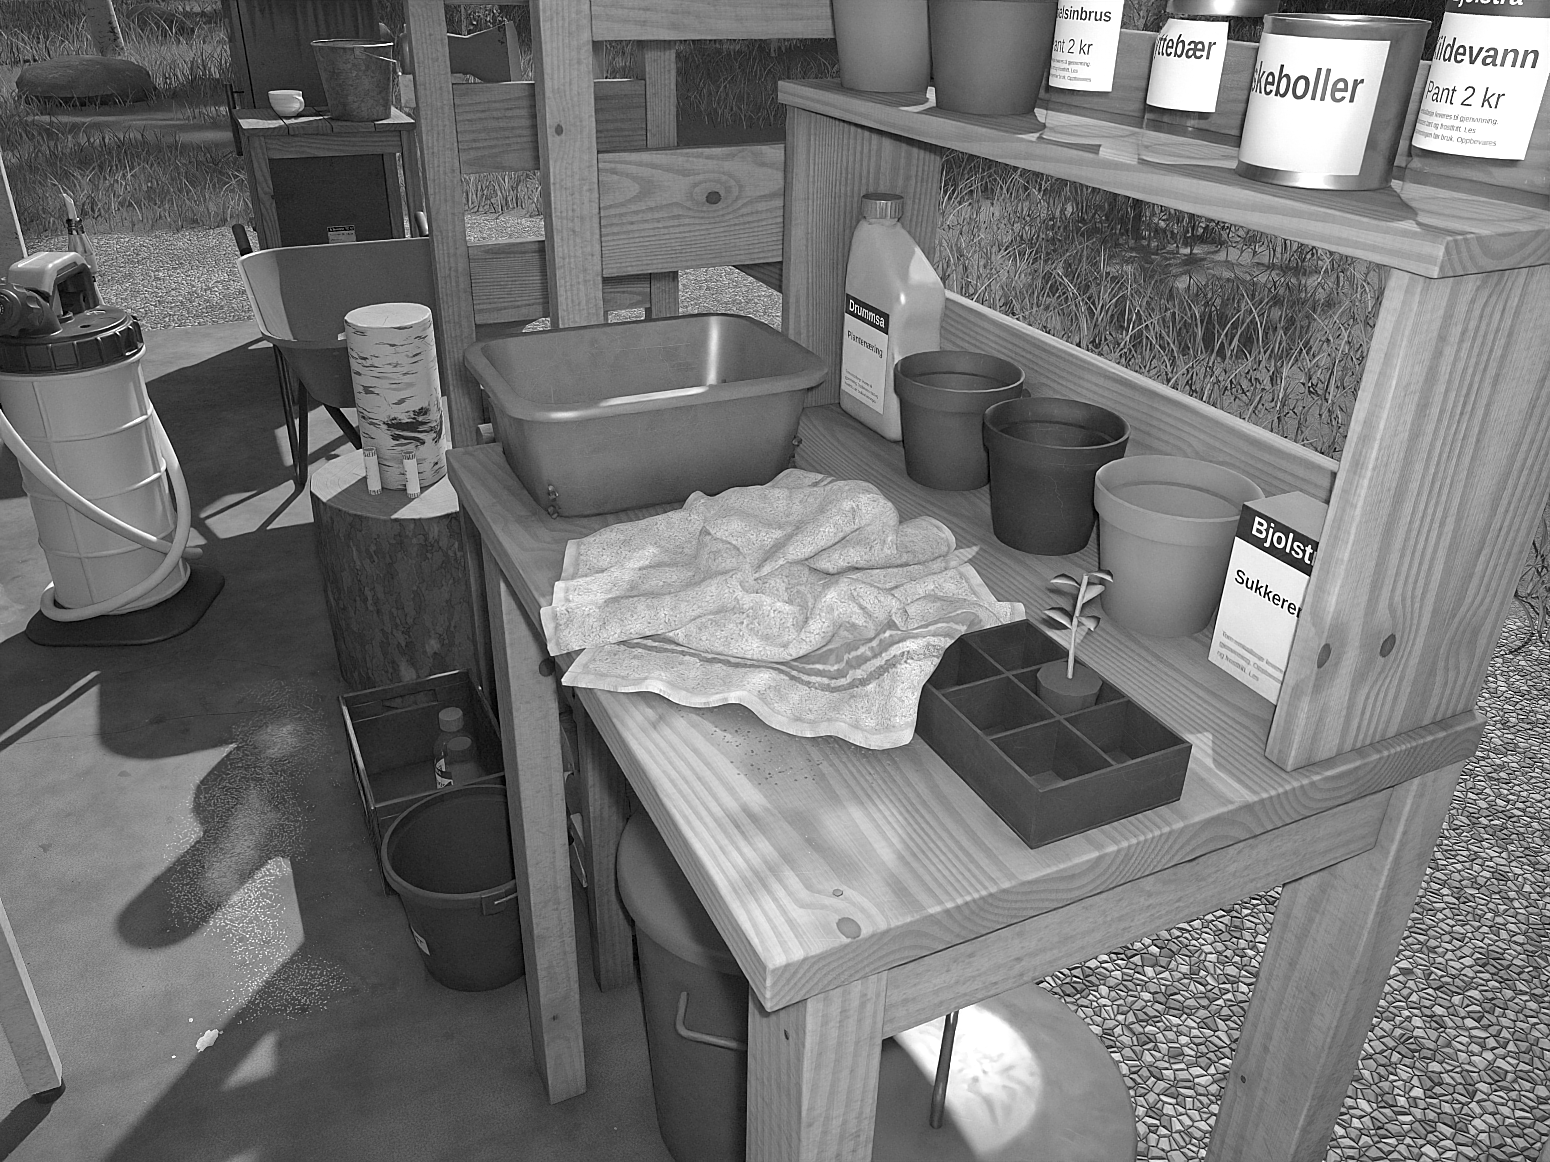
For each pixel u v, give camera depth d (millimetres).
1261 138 681
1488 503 692
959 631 745
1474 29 574
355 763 1900
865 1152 688
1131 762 662
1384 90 646
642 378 1165
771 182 1253
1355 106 648
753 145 1231
